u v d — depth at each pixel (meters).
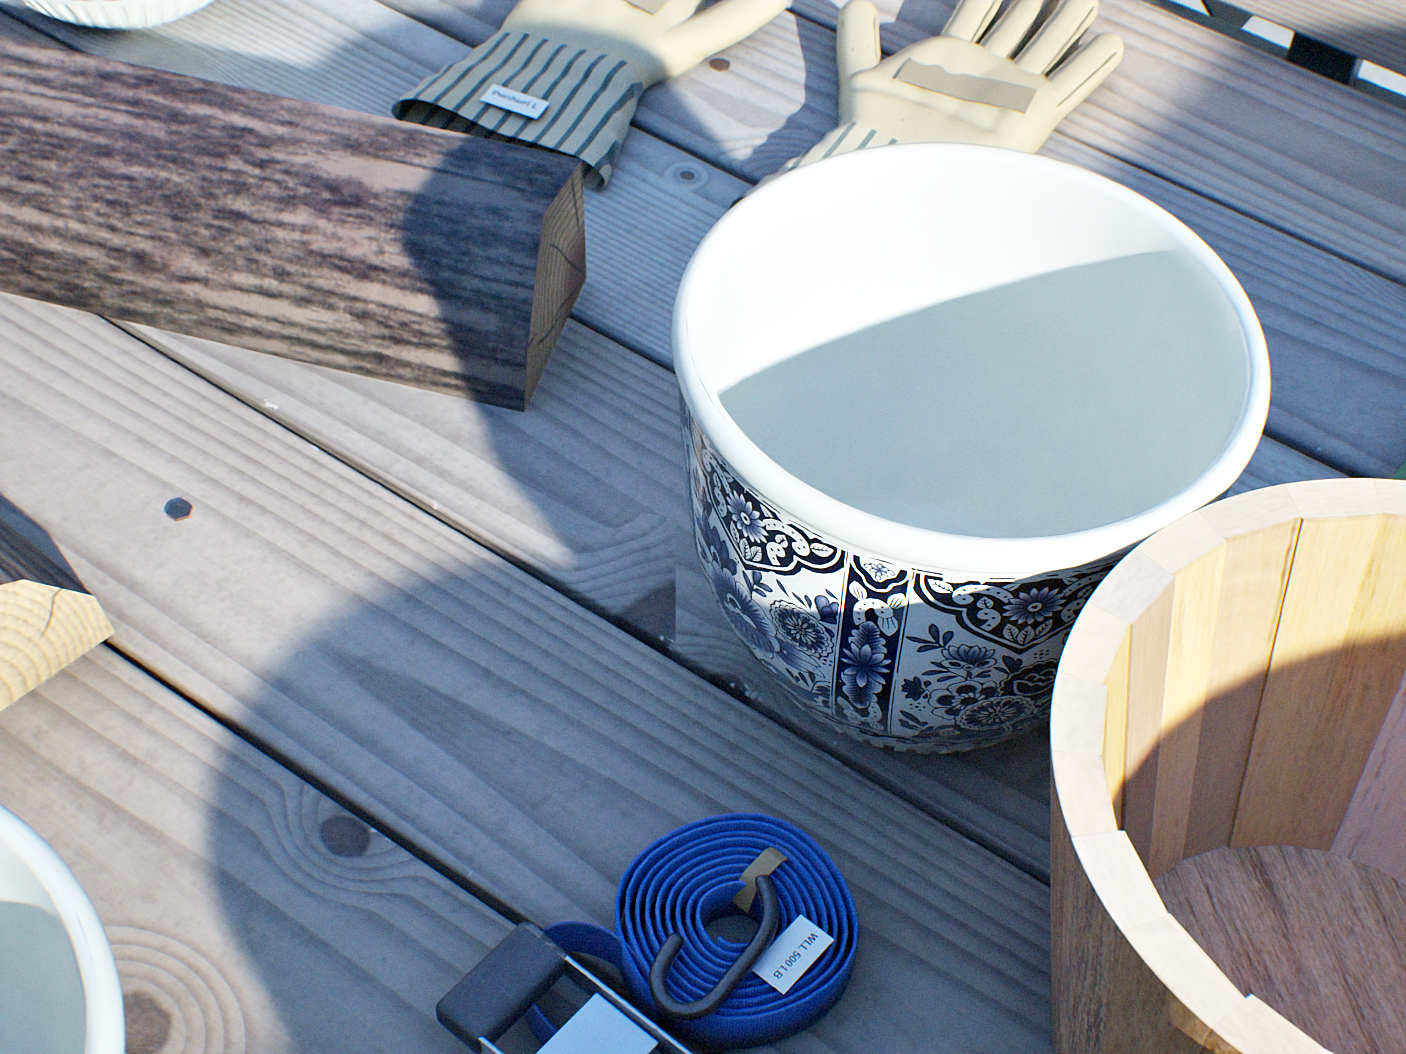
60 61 0.996
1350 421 0.992
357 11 1.181
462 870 0.812
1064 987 0.694
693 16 1.154
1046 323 0.869
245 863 0.809
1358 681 0.755
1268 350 1.022
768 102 1.138
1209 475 0.712
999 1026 0.775
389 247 0.958
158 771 0.836
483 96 1.098
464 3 1.189
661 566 0.916
